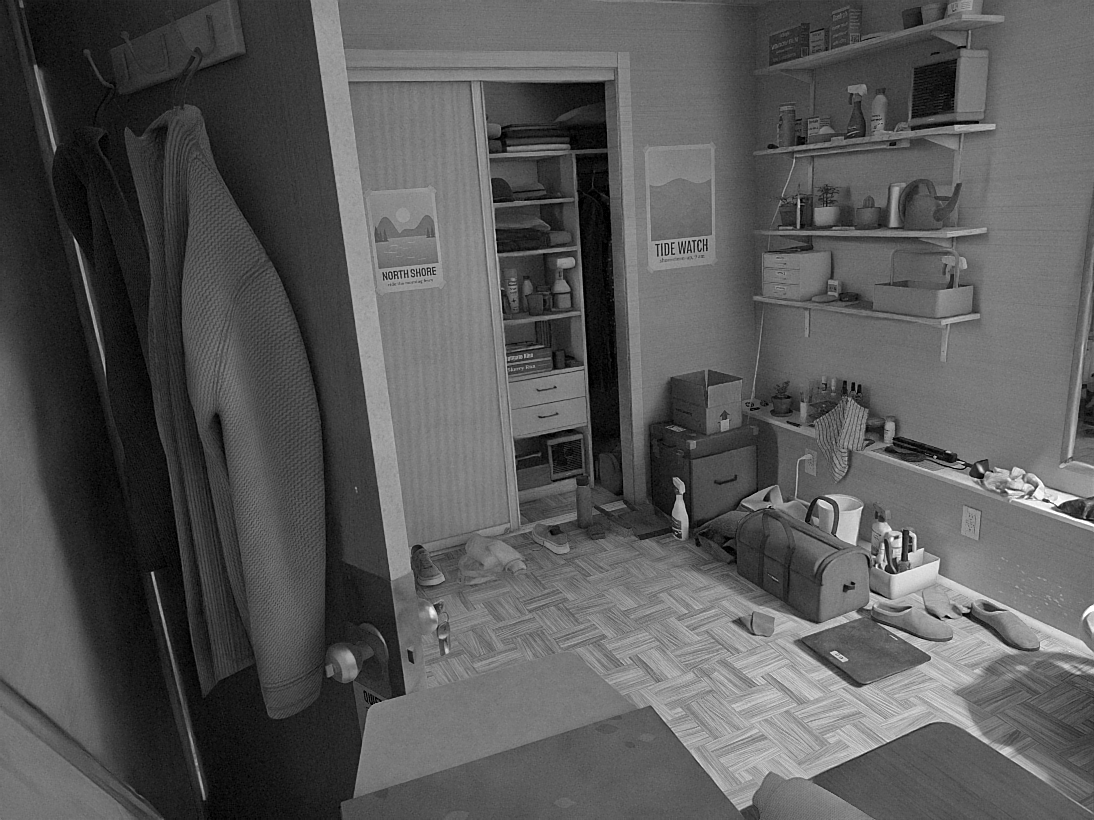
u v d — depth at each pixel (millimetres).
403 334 3208
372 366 932
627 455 3817
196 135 891
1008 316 2678
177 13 986
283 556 967
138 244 1056
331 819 1307
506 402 3474
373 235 3069
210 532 986
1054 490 2622
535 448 4398
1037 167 2500
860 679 2352
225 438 900
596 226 3701
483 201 3227
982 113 2568
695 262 3686
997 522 2668
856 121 2946
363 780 227
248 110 937
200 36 940
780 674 2443
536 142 3644
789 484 3633
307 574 1004
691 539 3429
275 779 1424
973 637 2563
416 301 3200
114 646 1110
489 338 3371
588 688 259
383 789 221
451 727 245
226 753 1560
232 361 895
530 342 3971
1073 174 2403
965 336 2844
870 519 3204
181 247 918
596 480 4223
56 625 818
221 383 880
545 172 3950
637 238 3528
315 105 851
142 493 1171
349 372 939
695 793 211
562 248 3745
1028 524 2564
